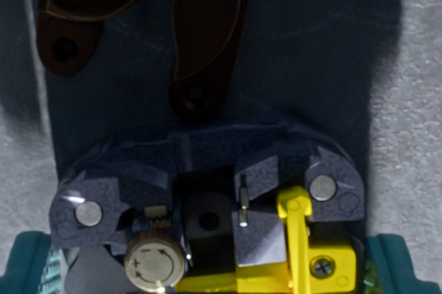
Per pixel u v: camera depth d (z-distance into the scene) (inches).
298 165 9.05
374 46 9.78
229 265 10.67
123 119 10.01
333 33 9.72
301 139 9.40
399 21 9.69
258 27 9.68
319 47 9.77
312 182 9.46
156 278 9.15
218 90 9.75
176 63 9.08
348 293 10.02
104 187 9.09
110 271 9.88
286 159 9.02
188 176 10.27
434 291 9.00
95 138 10.09
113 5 9.01
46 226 10.45
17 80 9.83
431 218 10.51
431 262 10.71
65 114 9.98
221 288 9.61
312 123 9.84
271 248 9.34
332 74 9.88
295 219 9.15
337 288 9.88
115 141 9.89
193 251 10.60
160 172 9.43
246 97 9.95
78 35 9.46
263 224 9.25
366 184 10.34
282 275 9.50
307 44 9.76
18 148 10.11
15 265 9.40
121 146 9.39
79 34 9.45
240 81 9.89
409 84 9.94
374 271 9.50
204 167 9.60
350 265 9.79
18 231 10.46
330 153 9.36
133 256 9.06
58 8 8.99
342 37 9.74
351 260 9.77
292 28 9.69
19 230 10.46
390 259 9.55
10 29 9.64
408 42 9.77
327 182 9.46
